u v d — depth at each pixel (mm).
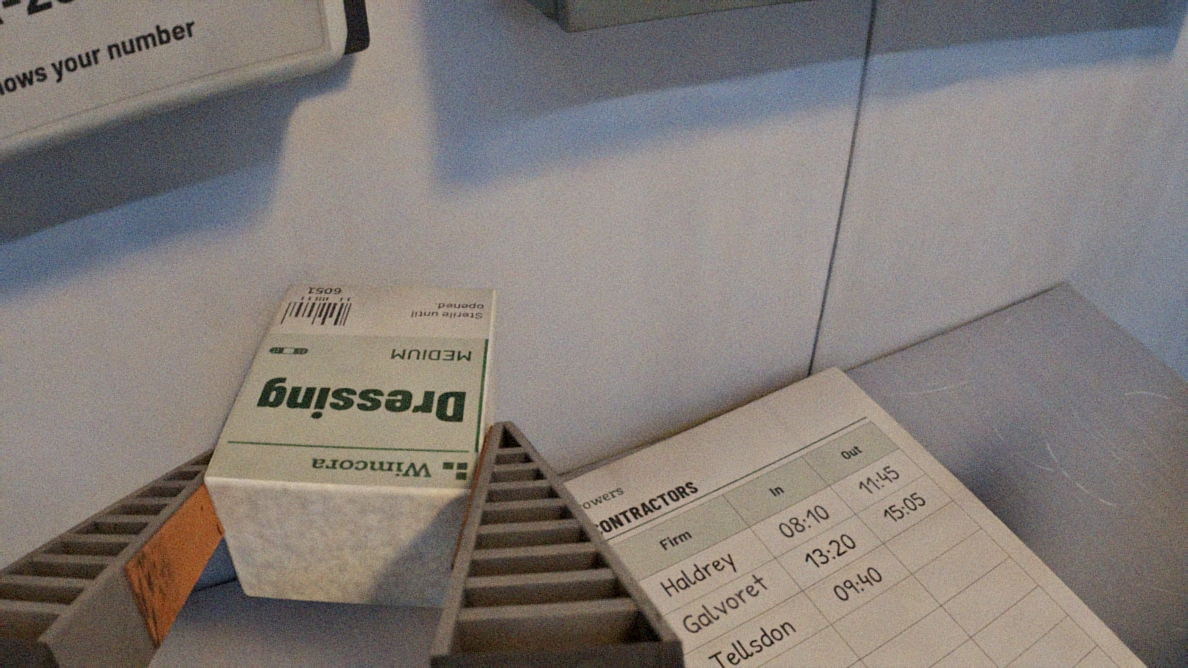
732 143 305
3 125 143
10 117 143
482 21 237
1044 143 391
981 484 361
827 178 338
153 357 253
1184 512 339
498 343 315
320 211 251
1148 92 409
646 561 318
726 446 364
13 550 268
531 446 188
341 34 171
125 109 156
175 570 158
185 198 228
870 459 356
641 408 374
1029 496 354
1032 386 410
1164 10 372
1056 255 461
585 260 309
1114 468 364
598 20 192
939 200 379
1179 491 349
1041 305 464
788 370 406
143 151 213
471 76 246
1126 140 426
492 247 288
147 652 142
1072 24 347
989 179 387
